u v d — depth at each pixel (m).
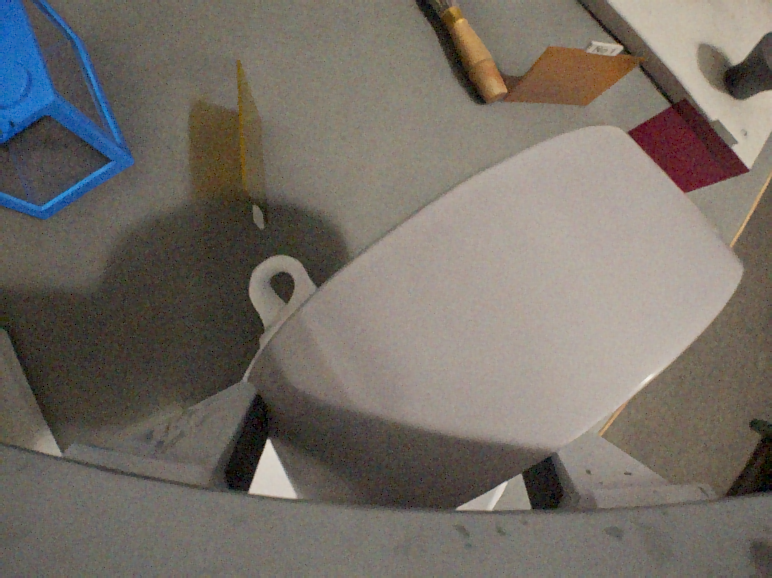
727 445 1.347
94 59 0.266
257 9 0.286
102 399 0.257
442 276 0.064
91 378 0.256
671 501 0.058
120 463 0.057
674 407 1.315
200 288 0.271
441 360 0.061
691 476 1.316
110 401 0.257
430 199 0.296
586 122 0.318
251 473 0.078
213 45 0.280
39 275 0.254
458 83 0.304
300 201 0.283
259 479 0.210
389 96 0.296
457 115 0.302
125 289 0.263
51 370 0.252
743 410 1.366
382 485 0.065
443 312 0.062
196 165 0.274
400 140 0.295
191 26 0.278
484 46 0.292
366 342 0.067
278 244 0.280
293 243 0.281
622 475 0.068
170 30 0.276
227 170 0.277
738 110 0.317
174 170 0.272
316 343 0.071
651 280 0.060
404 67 0.299
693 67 0.312
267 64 0.285
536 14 0.319
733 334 1.371
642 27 0.306
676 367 1.323
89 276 0.260
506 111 0.308
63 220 0.259
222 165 0.277
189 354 0.267
